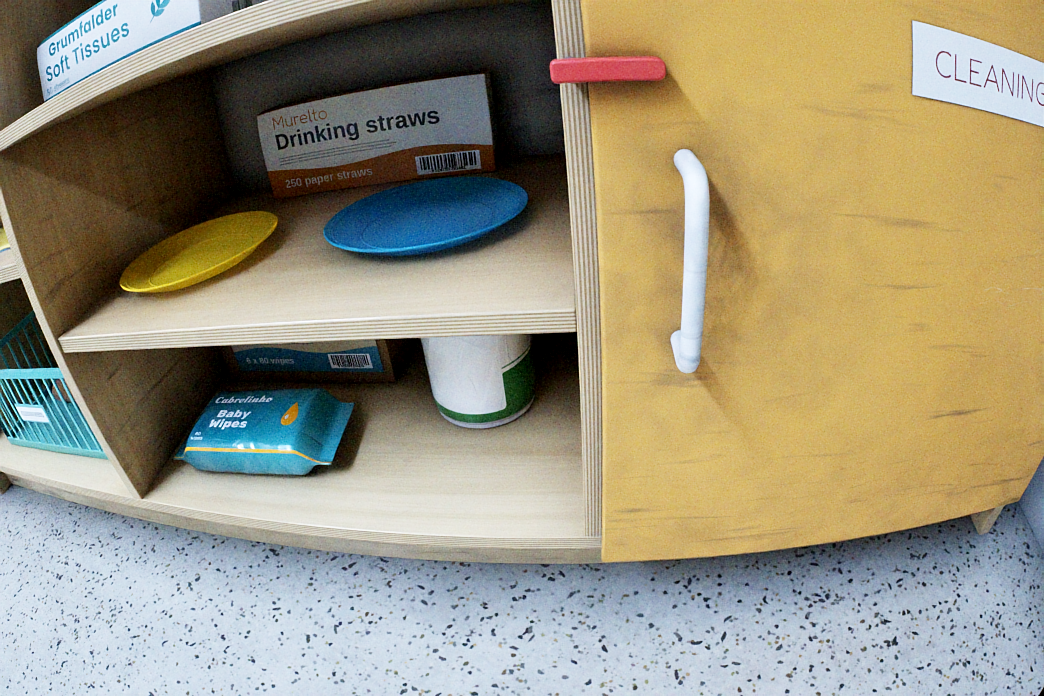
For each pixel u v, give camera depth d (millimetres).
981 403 336
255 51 563
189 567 565
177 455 575
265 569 566
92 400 479
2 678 366
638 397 363
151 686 417
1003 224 259
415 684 444
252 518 521
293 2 266
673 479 401
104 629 471
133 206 545
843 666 387
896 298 302
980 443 358
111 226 509
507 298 380
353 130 633
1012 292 283
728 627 457
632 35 245
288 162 659
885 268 293
